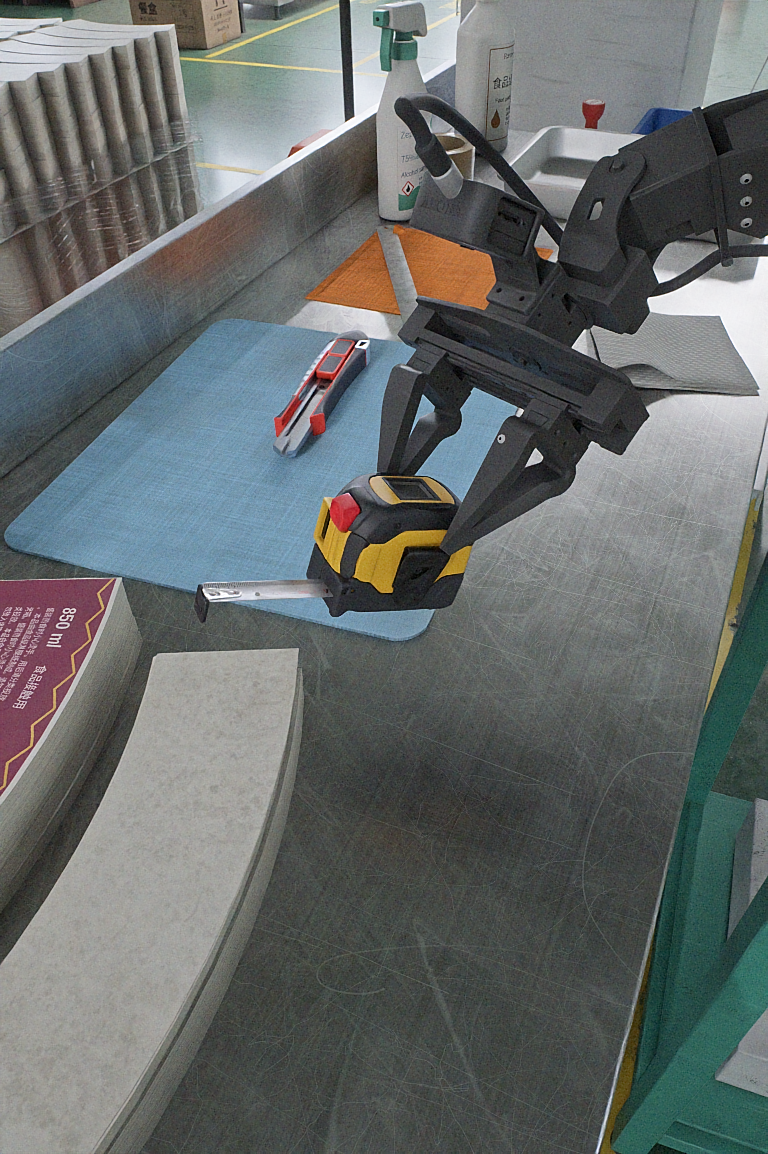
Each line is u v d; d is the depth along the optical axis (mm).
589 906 449
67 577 642
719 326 904
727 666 1042
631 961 427
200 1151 369
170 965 383
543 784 504
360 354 834
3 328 2276
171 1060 373
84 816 493
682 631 591
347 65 2468
